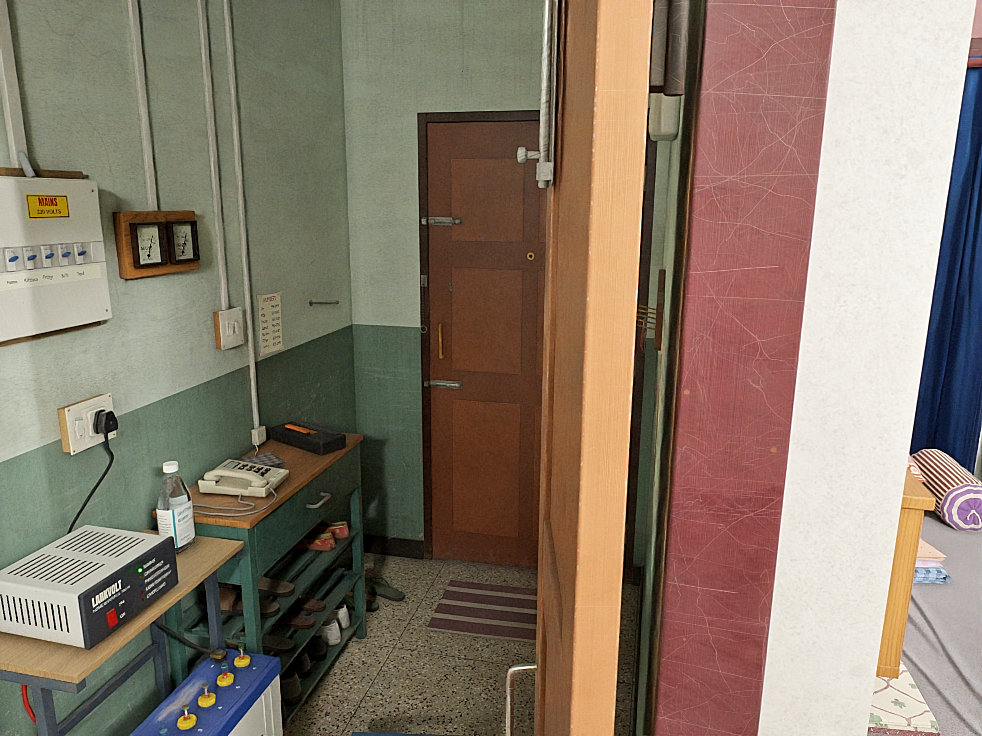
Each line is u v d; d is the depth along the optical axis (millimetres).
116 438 1890
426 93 3010
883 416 468
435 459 3381
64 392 1714
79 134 1712
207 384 2264
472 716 2443
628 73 414
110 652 1459
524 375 3189
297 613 2527
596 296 444
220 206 2257
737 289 433
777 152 412
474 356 3218
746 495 460
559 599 704
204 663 1910
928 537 2244
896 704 1444
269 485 2135
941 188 432
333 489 2496
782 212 418
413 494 3447
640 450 3142
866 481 480
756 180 418
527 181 2997
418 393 3324
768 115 409
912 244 442
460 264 3143
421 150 3068
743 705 493
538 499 3302
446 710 2471
